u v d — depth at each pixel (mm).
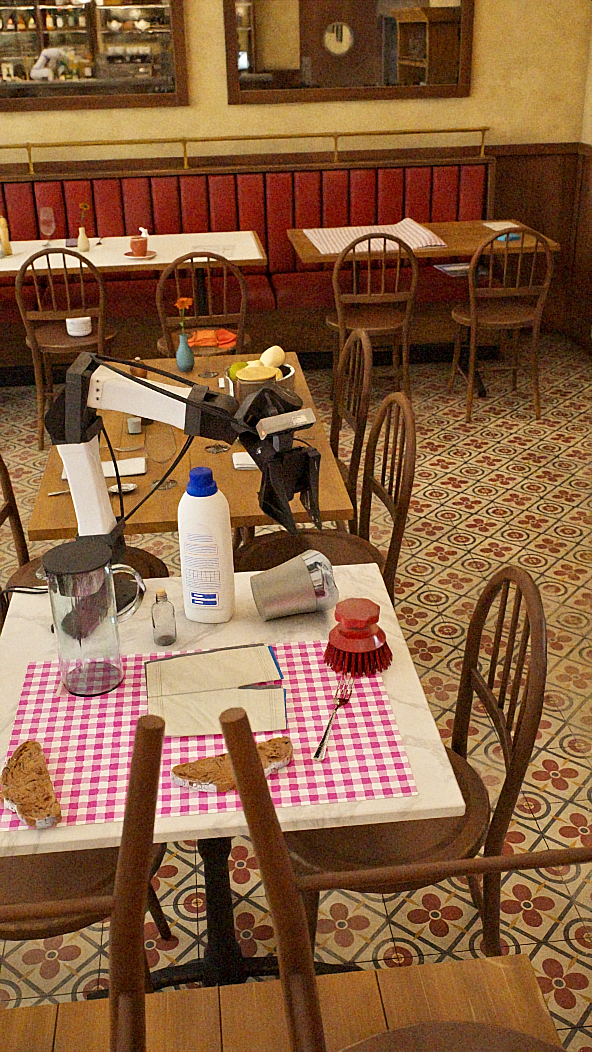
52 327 4757
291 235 5115
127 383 1652
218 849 1800
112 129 5417
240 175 5475
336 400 3251
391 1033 1039
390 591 2525
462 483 4186
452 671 2984
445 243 4840
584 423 4767
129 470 2436
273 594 1779
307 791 1418
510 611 3278
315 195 5556
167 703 1596
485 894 1749
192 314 5357
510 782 1610
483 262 5806
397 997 1117
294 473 1628
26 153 5421
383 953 2089
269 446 1641
